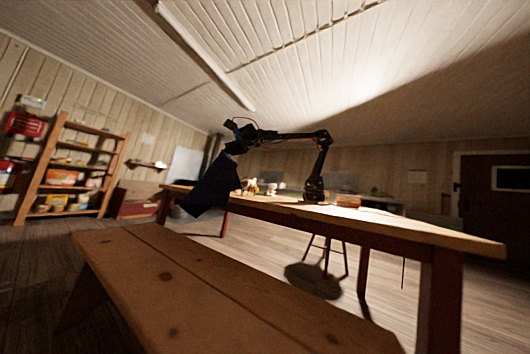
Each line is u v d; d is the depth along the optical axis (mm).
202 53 1131
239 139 467
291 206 466
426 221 1706
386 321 659
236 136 513
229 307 289
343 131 2217
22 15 1029
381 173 2356
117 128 1830
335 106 1633
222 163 458
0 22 1104
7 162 1176
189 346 213
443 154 2035
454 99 1325
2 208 1255
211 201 430
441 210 1913
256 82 1408
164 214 905
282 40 993
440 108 1464
